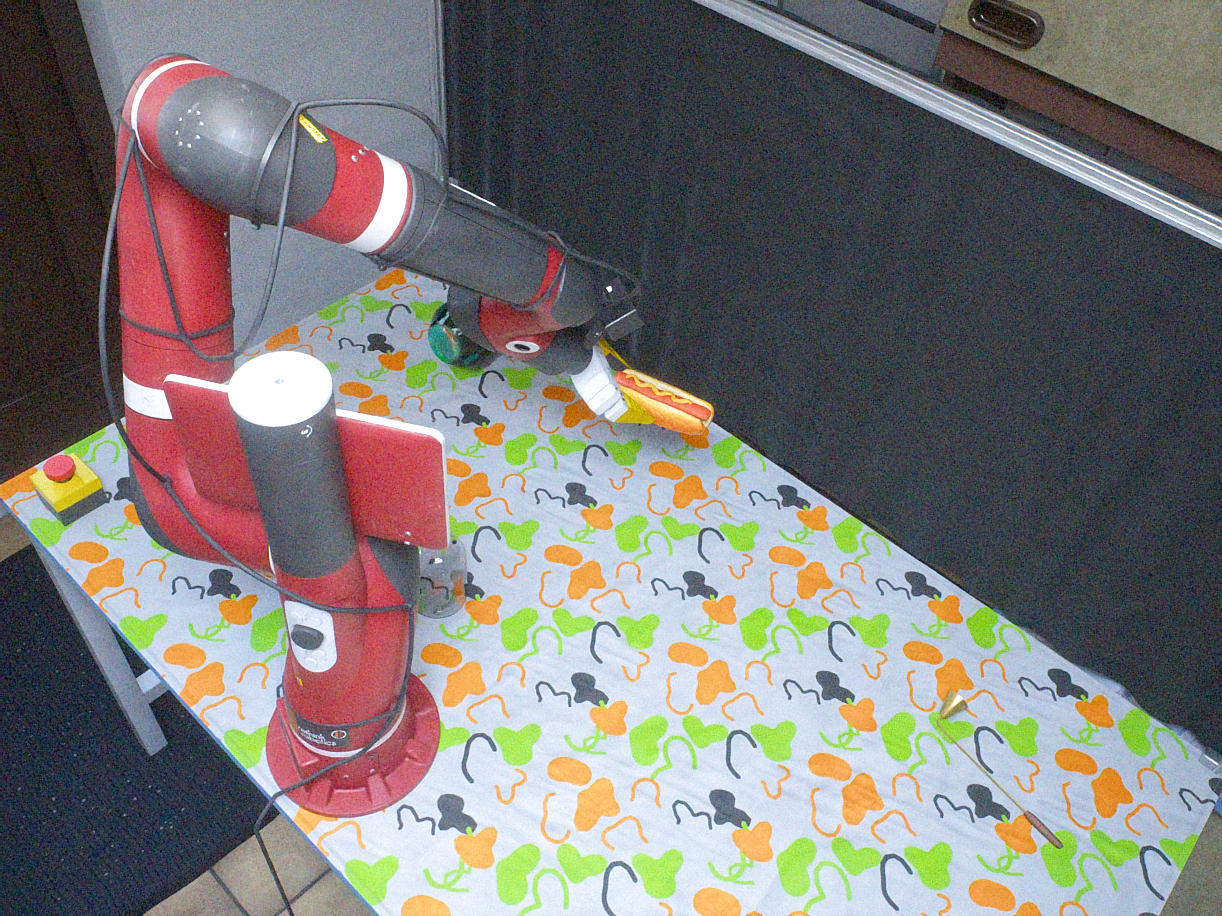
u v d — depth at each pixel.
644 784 1.286
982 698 1.407
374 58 2.416
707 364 1.669
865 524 1.723
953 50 1.470
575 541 1.528
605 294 1.278
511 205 1.803
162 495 1.065
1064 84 1.368
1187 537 1.238
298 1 2.185
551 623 1.431
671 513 1.579
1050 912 1.219
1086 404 1.231
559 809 1.255
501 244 1.011
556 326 1.163
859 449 1.539
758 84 1.321
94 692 2.166
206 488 1.008
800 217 1.382
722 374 1.647
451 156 1.846
